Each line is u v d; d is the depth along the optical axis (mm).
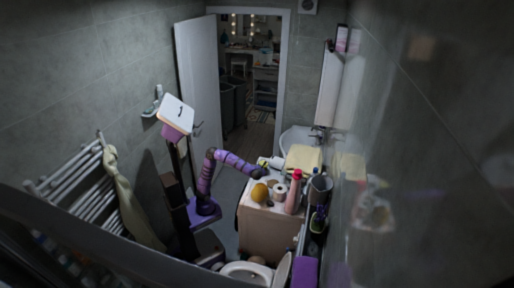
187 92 2127
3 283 842
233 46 6306
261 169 1615
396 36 520
